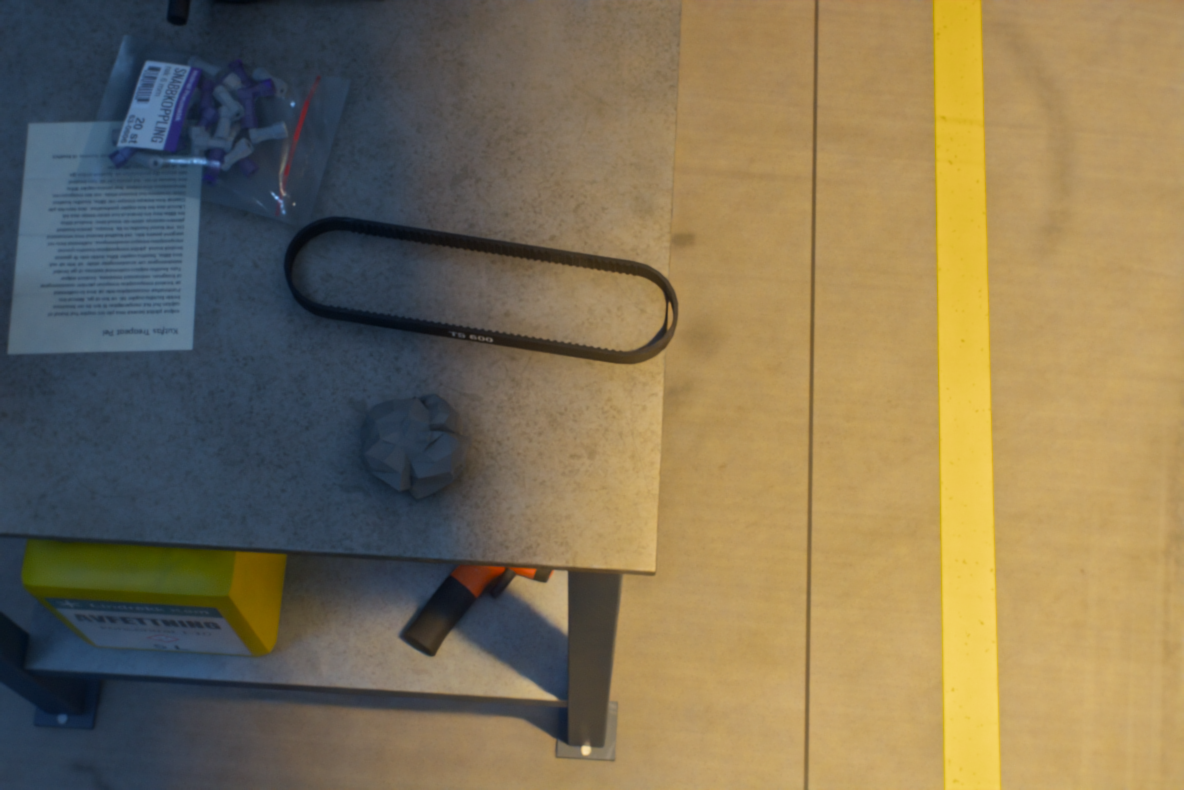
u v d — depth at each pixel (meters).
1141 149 2.206
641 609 1.993
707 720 1.950
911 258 2.151
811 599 1.999
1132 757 1.938
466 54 1.303
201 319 1.226
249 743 1.937
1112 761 1.937
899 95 2.231
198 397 1.206
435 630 1.711
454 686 1.724
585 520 1.177
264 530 1.173
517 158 1.273
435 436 1.149
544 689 1.723
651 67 1.300
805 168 2.193
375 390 1.209
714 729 1.946
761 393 2.087
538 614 1.750
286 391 1.208
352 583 1.760
